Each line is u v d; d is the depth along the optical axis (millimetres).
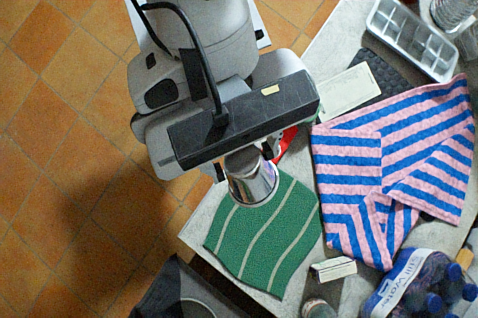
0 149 1731
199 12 285
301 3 1814
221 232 802
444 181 802
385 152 817
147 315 777
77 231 1692
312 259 799
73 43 1790
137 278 1670
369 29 823
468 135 808
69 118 1748
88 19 1804
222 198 813
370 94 834
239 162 444
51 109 1753
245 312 826
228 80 325
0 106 1756
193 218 808
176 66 316
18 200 1704
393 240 785
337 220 797
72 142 1736
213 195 813
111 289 1663
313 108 303
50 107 1754
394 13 858
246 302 1365
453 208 806
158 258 1681
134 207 1705
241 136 294
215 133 292
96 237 1689
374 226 789
